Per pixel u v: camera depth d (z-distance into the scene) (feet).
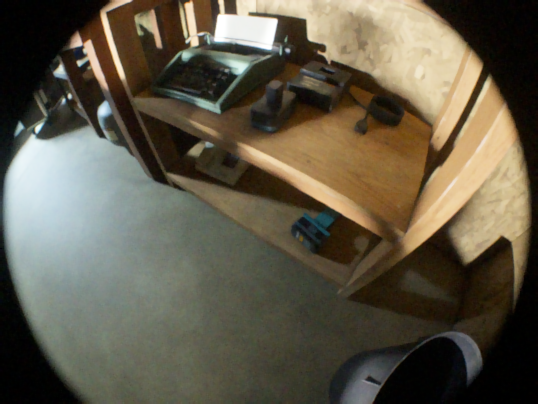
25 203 3.531
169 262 2.967
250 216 2.832
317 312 2.659
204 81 1.784
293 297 2.756
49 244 3.037
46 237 3.104
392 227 1.308
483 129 0.578
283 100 1.586
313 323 2.596
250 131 1.662
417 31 1.180
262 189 3.010
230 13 2.033
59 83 4.209
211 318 2.634
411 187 1.428
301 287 2.813
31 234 3.125
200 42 2.284
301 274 2.891
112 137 3.481
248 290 2.804
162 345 2.435
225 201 2.934
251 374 2.305
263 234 2.722
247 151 1.645
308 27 1.794
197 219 3.268
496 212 1.783
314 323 2.595
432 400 1.323
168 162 3.118
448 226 2.536
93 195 3.523
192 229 3.195
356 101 1.848
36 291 2.564
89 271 2.852
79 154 4.106
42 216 3.334
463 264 2.729
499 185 1.568
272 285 2.832
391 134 1.678
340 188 1.419
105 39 1.504
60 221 3.273
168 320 2.598
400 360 1.133
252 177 3.102
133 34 1.505
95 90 3.998
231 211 2.867
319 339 2.497
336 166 1.502
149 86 2.121
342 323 2.577
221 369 2.328
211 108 1.734
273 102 1.549
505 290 1.525
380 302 2.671
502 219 1.748
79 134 4.497
